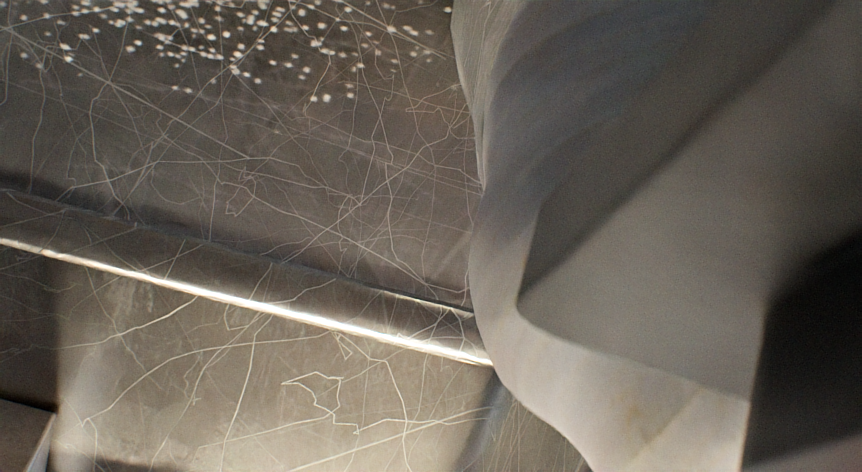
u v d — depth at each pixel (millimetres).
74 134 239
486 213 74
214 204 246
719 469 64
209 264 247
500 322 73
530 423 309
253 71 236
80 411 328
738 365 51
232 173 244
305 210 248
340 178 245
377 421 334
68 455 334
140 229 244
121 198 245
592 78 70
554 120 70
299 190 246
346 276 254
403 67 237
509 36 80
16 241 243
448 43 236
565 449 284
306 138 242
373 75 238
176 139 241
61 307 316
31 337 319
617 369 67
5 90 235
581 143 67
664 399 64
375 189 247
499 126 79
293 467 338
